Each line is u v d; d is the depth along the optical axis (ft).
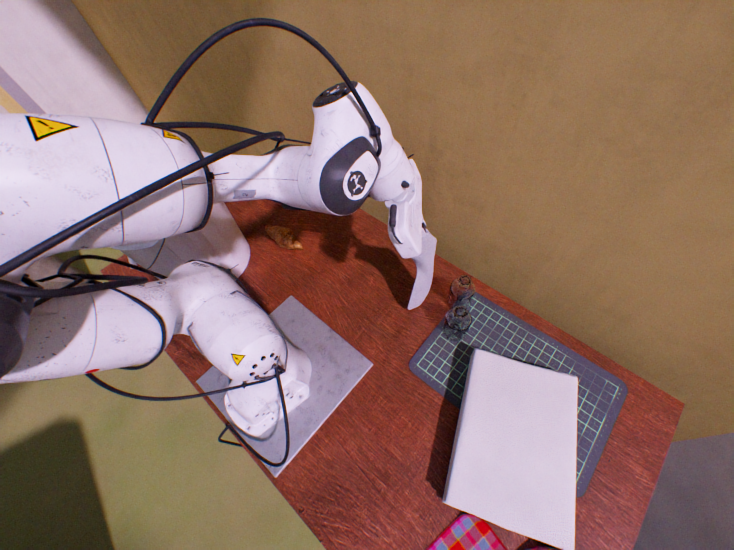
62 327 1.106
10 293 0.740
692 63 1.450
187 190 0.976
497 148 2.378
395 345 2.853
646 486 2.203
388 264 3.326
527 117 2.084
